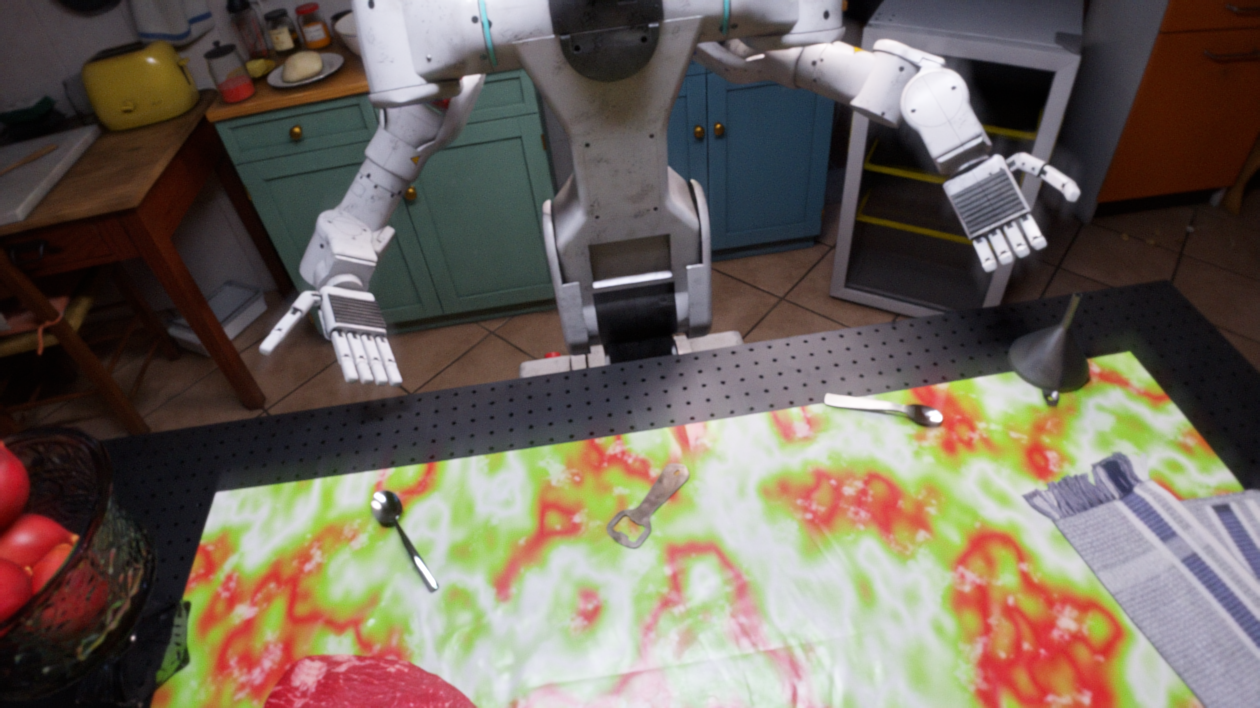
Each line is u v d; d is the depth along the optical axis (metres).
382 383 0.871
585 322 1.002
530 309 2.268
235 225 2.319
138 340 2.397
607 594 0.705
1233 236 2.221
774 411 0.857
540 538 0.760
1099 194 2.245
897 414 0.833
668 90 0.744
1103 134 2.171
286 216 1.889
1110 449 0.762
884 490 0.759
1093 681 0.587
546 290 2.172
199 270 2.422
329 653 0.683
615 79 0.717
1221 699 0.552
